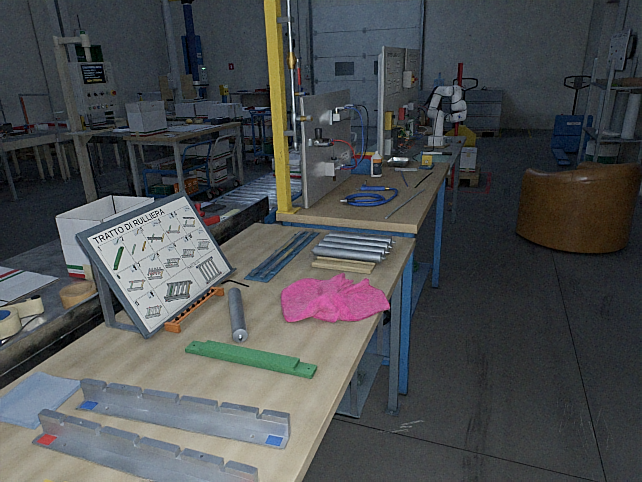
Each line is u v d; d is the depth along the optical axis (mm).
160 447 826
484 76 10496
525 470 1835
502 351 2584
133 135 5087
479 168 6276
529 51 10022
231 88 12782
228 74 12667
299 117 1942
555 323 2839
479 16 10119
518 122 10583
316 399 1006
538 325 2823
